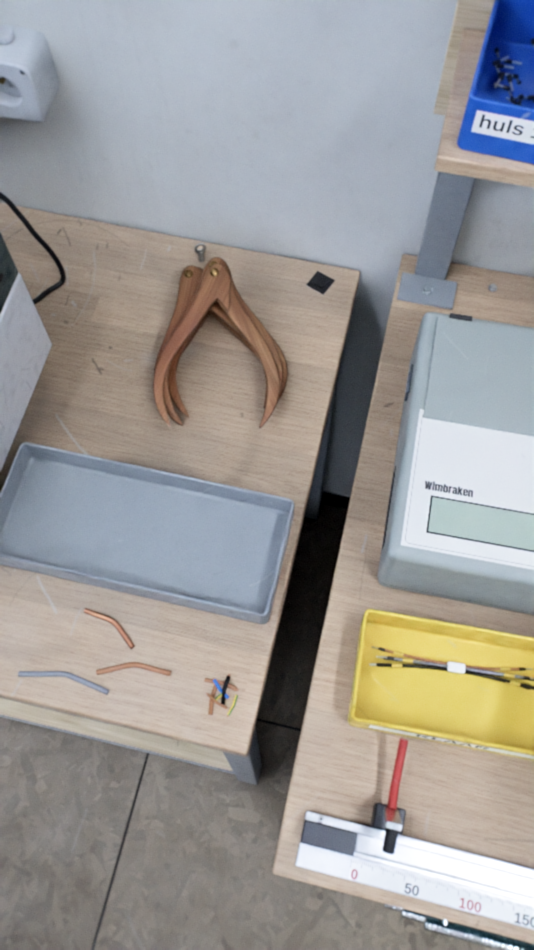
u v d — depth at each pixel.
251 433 1.020
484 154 0.662
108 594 0.936
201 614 0.926
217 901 1.566
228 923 1.552
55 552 0.953
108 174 1.073
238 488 0.946
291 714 1.705
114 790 1.646
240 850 1.602
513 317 1.029
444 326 0.886
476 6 0.703
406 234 1.045
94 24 0.873
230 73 0.888
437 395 0.851
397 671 0.848
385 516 0.921
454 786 0.805
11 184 1.137
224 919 1.554
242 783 1.651
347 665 0.853
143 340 1.075
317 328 1.083
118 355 1.066
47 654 0.908
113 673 0.900
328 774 0.810
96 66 0.922
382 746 0.821
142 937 1.543
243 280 1.115
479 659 0.853
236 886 1.576
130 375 1.054
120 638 0.915
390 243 1.067
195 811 1.630
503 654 0.855
